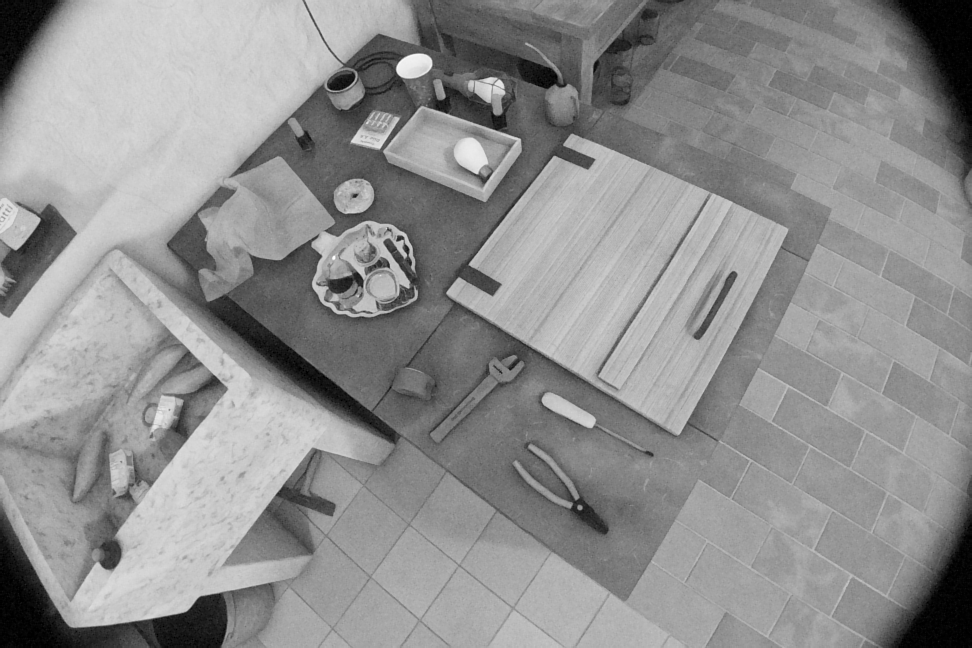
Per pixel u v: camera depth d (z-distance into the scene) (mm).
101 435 1010
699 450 692
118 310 974
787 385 1406
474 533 1385
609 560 653
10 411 842
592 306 790
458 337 828
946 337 1361
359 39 1194
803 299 1501
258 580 1185
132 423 1036
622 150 934
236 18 902
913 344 1376
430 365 815
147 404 1050
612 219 851
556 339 777
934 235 1504
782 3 2088
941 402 1288
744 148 1773
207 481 755
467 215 930
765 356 1451
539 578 1308
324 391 1478
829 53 1915
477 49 1612
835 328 1444
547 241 854
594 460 711
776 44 1977
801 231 804
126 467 960
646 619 1221
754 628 1164
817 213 812
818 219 807
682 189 853
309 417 927
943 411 1277
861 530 1204
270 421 823
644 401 715
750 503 1292
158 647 1109
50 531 753
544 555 1331
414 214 951
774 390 1406
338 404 1409
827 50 1926
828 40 1950
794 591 1179
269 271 954
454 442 756
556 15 973
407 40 1331
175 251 1025
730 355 740
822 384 1385
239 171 1090
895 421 1300
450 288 847
